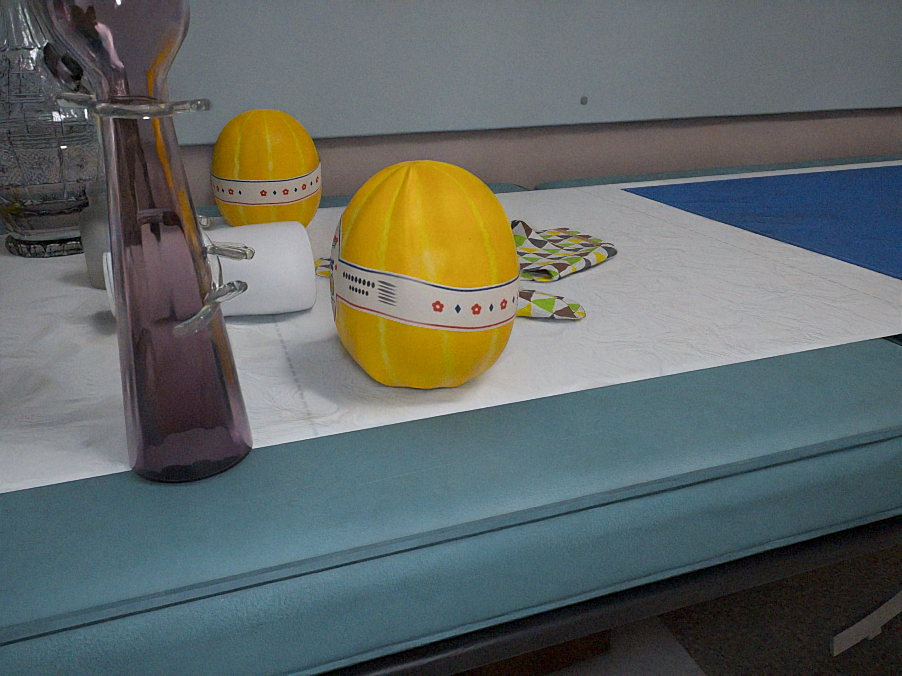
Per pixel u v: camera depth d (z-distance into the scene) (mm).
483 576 284
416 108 888
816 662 1097
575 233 664
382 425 343
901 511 358
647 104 989
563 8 904
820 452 328
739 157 1083
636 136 1014
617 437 331
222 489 297
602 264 581
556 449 322
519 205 789
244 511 283
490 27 883
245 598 255
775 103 1056
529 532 287
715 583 340
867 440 337
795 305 488
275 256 450
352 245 336
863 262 574
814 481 330
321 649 270
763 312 476
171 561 257
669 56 974
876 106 1118
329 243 652
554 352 420
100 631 241
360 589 267
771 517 329
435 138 921
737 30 994
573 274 558
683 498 309
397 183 335
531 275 549
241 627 255
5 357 424
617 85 964
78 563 255
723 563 349
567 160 992
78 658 239
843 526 347
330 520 277
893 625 1163
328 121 859
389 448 325
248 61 808
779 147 1100
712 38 986
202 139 821
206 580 254
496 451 321
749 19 994
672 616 1187
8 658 233
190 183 844
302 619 263
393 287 326
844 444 333
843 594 1229
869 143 1155
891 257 585
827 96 1082
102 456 321
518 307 466
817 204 770
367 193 342
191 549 262
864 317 465
